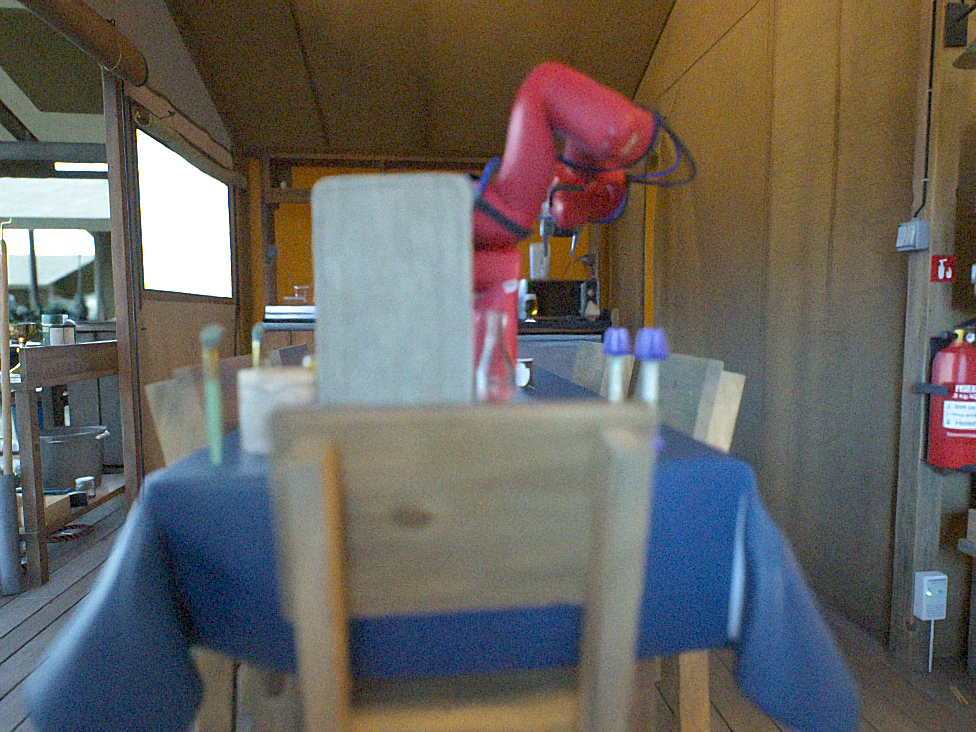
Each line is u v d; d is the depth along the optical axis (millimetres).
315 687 554
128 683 640
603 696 594
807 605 709
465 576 615
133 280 2552
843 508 1879
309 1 2947
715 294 2756
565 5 3038
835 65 1888
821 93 1947
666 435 907
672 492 739
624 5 3061
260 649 722
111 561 662
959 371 1413
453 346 804
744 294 2446
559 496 601
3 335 1984
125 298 2599
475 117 3798
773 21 2211
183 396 1050
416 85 3529
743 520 751
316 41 3175
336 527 559
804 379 2054
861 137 1765
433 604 620
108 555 2390
